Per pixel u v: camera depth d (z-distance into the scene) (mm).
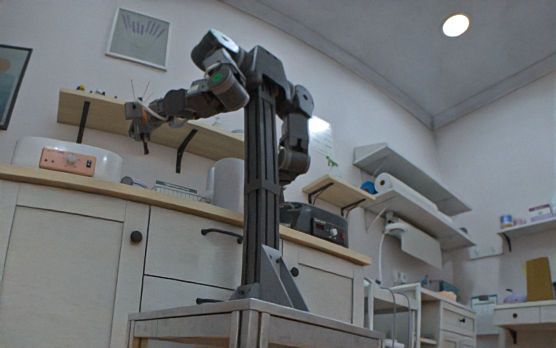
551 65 1237
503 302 1682
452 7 1240
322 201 1760
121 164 953
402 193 1599
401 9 1400
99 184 872
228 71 566
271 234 707
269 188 710
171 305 951
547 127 1368
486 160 1873
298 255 1098
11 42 1268
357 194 1605
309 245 1106
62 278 873
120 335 905
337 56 1932
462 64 1609
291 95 773
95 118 1296
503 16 1138
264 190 703
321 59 1896
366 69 1998
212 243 998
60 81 1338
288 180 922
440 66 1711
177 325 599
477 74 1630
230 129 1594
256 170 721
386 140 2047
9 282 832
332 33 1776
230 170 1055
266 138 719
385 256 1922
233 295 718
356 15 1565
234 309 466
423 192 1946
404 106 2190
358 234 1844
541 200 1488
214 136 1353
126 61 1439
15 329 833
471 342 1648
